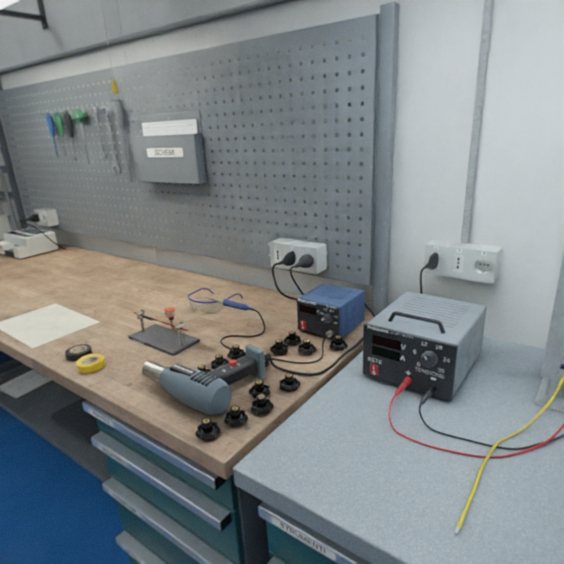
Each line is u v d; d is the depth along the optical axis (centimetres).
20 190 246.6
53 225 236.3
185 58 145.7
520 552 60.2
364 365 101.4
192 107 150.7
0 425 241.2
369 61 110.6
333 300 120.4
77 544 168.7
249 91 134.8
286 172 136.0
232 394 98.9
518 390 95.2
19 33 211.8
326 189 137.9
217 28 143.3
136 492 116.3
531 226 107.3
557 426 83.8
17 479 202.3
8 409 225.0
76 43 188.5
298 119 127.7
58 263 208.6
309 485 73.0
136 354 119.0
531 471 73.6
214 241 165.1
